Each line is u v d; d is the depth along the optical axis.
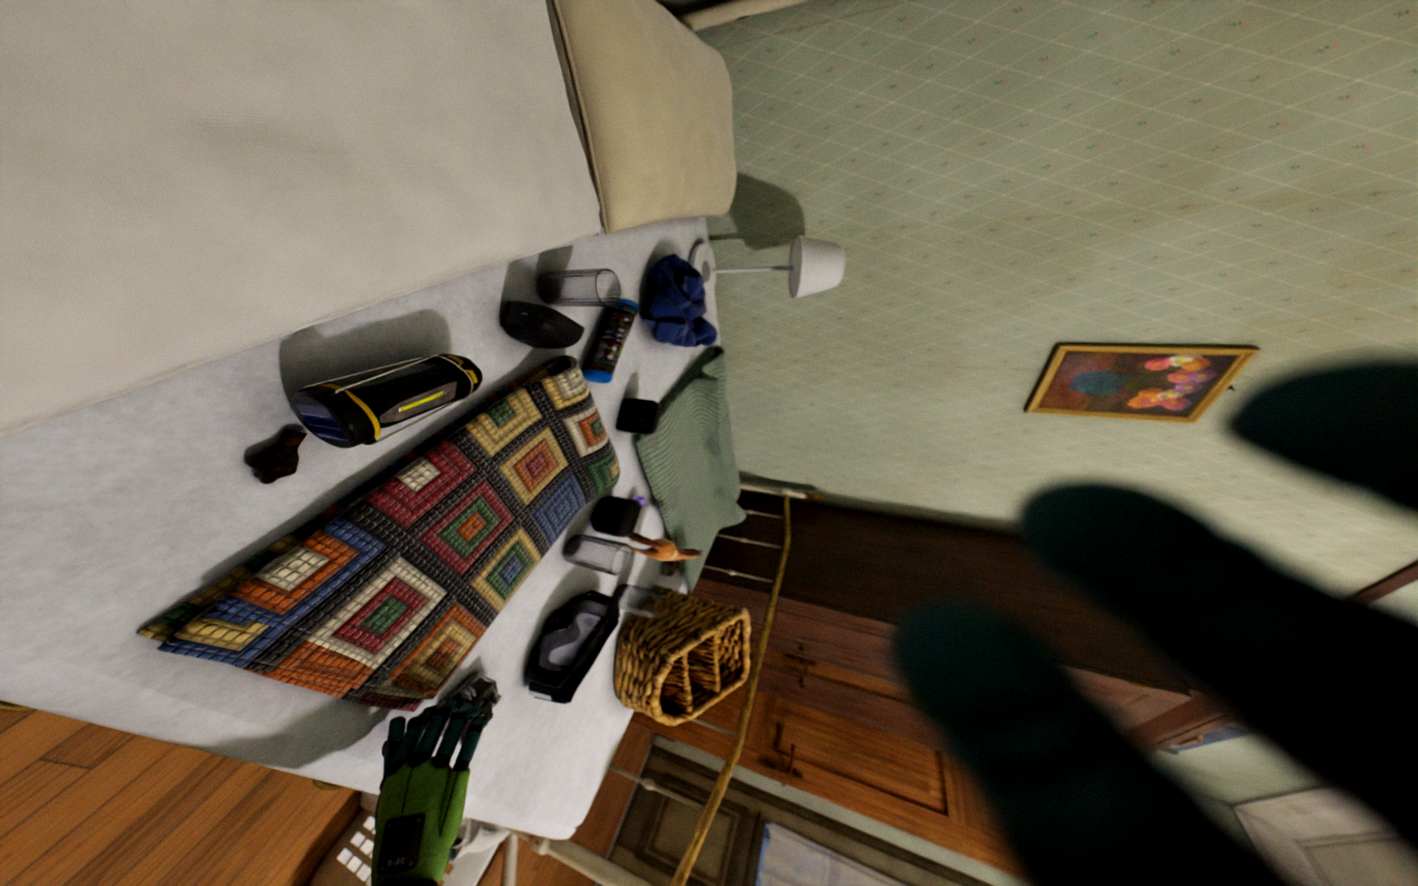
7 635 0.239
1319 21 0.700
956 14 0.826
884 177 1.040
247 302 0.232
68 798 0.662
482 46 0.323
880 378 1.412
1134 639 1.265
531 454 0.592
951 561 1.579
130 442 0.272
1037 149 0.916
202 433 0.302
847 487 1.814
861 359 1.389
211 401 0.304
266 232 0.227
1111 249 0.987
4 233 0.161
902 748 2.117
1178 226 0.923
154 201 0.190
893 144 0.991
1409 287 0.868
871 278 1.208
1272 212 0.862
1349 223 0.837
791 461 1.822
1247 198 0.861
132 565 0.279
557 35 0.510
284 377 0.341
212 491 0.310
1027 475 1.474
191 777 0.792
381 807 0.383
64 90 0.165
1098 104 0.843
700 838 0.908
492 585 0.551
